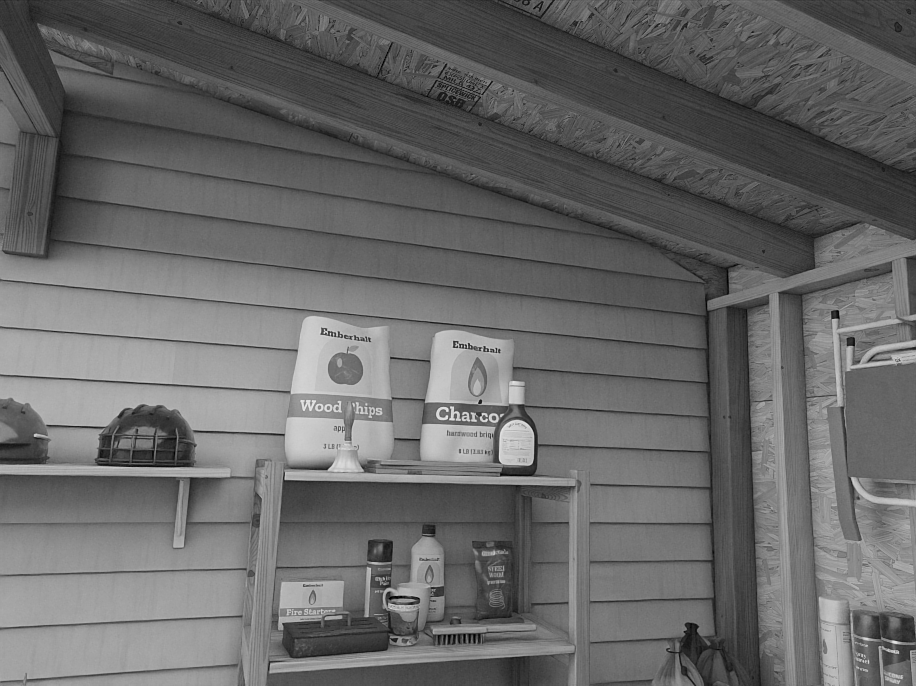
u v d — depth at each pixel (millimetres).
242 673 1710
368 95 1693
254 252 1922
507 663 2000
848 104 1479
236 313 1890
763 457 2215
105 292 1794
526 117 1753
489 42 1354
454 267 2116
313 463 1691
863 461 1698
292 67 1640
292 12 1526
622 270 2306
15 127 1774
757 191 1899
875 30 1116
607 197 1880
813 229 2055
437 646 1595
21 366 1702
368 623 1603
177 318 1836
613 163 1895
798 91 1467
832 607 1710
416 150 1730
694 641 2045
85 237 1787
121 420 1548
